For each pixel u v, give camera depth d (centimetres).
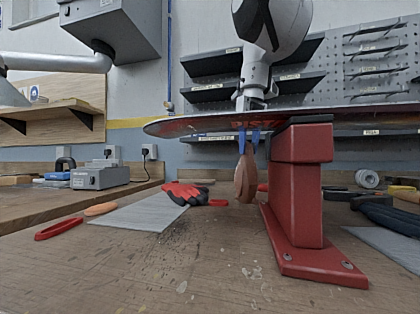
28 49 108.2
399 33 56.5
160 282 13.1
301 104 63.9
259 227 23.3
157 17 77.7
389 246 17.9
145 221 25.2
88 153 93.0
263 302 11.2
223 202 34.0
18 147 108.5
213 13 75.7
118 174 56.9
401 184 55.3
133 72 86.3
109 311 10.6
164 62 81.7
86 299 11.5
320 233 15.5
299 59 62.0
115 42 70.7
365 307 10.8
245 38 24.5
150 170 79.9
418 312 10.4
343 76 60.5
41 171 99.3
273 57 30.7
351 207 29.9
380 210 24.7
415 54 55.2
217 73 71.9
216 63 64.3
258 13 20.4
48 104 78.0
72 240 19.9
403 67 52.6
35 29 106.8
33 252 17.4
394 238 19.7
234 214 28.7
